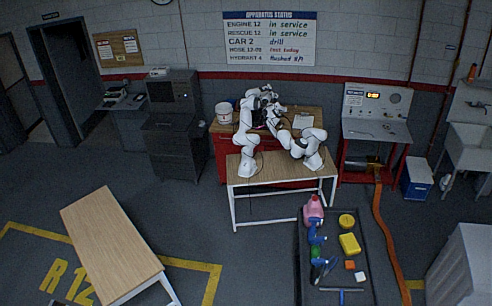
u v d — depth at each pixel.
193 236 3.365
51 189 4.068
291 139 2.612
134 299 2.777
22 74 5.019
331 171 2.945
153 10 3.153
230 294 2.807
